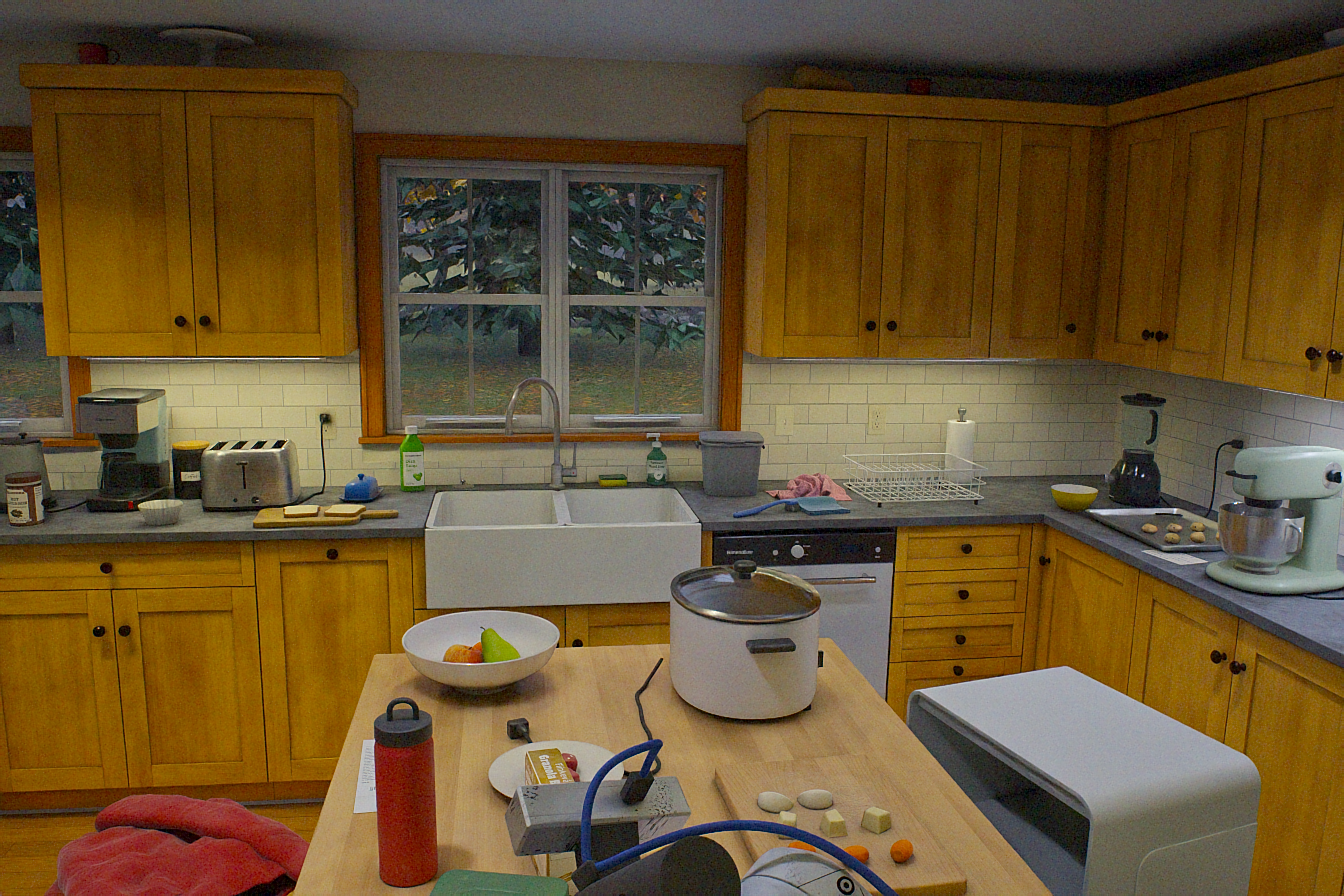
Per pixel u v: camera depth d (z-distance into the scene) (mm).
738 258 3747
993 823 2100
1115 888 1650
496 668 1804
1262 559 2574
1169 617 2803
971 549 3390
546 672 2012
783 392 3862
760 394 3849
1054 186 3562
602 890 421
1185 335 3159
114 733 3091
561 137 3595
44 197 3070
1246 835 1744
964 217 3531
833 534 3335
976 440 4012
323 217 3206
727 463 3589
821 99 3359
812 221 3452
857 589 3383
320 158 3175
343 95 3186
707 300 3827
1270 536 2546
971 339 3599
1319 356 2604
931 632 3461
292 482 3324
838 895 406
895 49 3331
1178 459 3697
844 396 3901
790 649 1733
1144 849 1660
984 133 3485
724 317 3778
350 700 3195
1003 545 3449
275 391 3581
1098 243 3634
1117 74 3627
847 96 3370
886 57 3460
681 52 3450
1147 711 1953
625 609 3275
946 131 3464
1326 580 2575
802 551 3304
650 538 3217
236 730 3155
